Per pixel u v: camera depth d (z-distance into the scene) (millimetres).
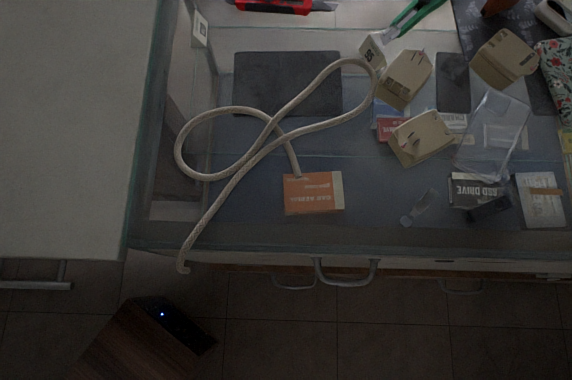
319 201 833
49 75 564
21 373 1318
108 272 1413
